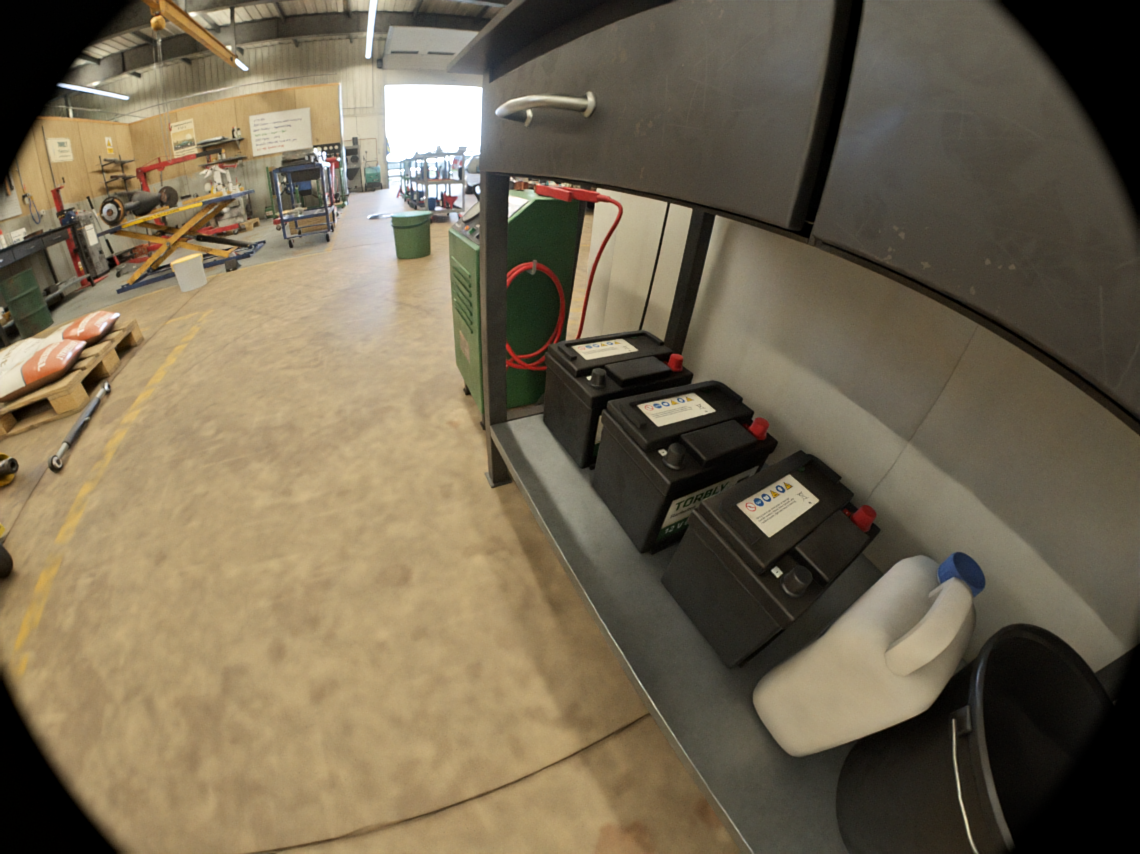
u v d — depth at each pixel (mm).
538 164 332
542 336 951
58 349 884
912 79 73
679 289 856
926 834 150
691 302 864
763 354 778
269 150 5130
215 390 1148
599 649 632
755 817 286
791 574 346
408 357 1411
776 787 311
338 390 1202
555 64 256
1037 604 318
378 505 843
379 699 515
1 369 798
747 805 298
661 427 536
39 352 822
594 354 698
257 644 536
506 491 921
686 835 382
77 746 255
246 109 4436
